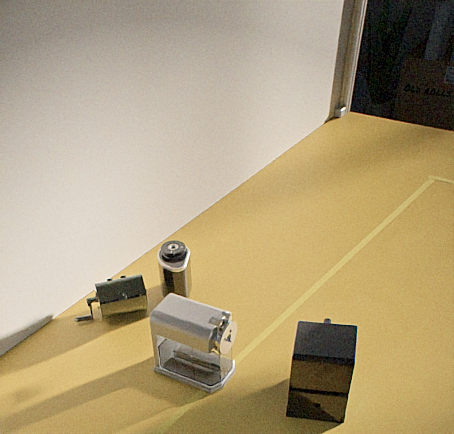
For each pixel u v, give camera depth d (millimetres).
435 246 1160
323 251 1182
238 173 1353
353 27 1431
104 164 1041
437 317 1028
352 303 1071
